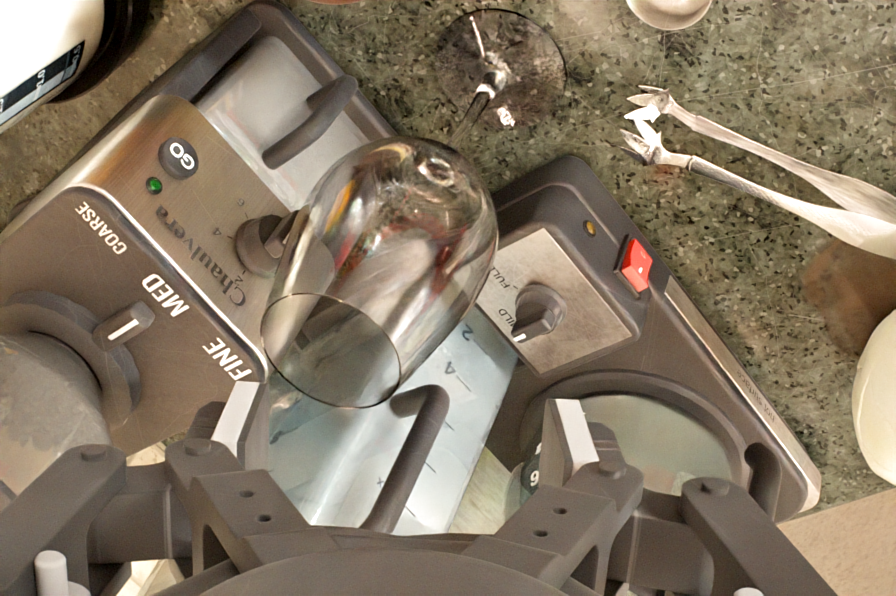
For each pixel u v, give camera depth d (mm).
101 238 489
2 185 782
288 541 166
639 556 211
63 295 521
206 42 592
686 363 646
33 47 572
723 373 647
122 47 645
